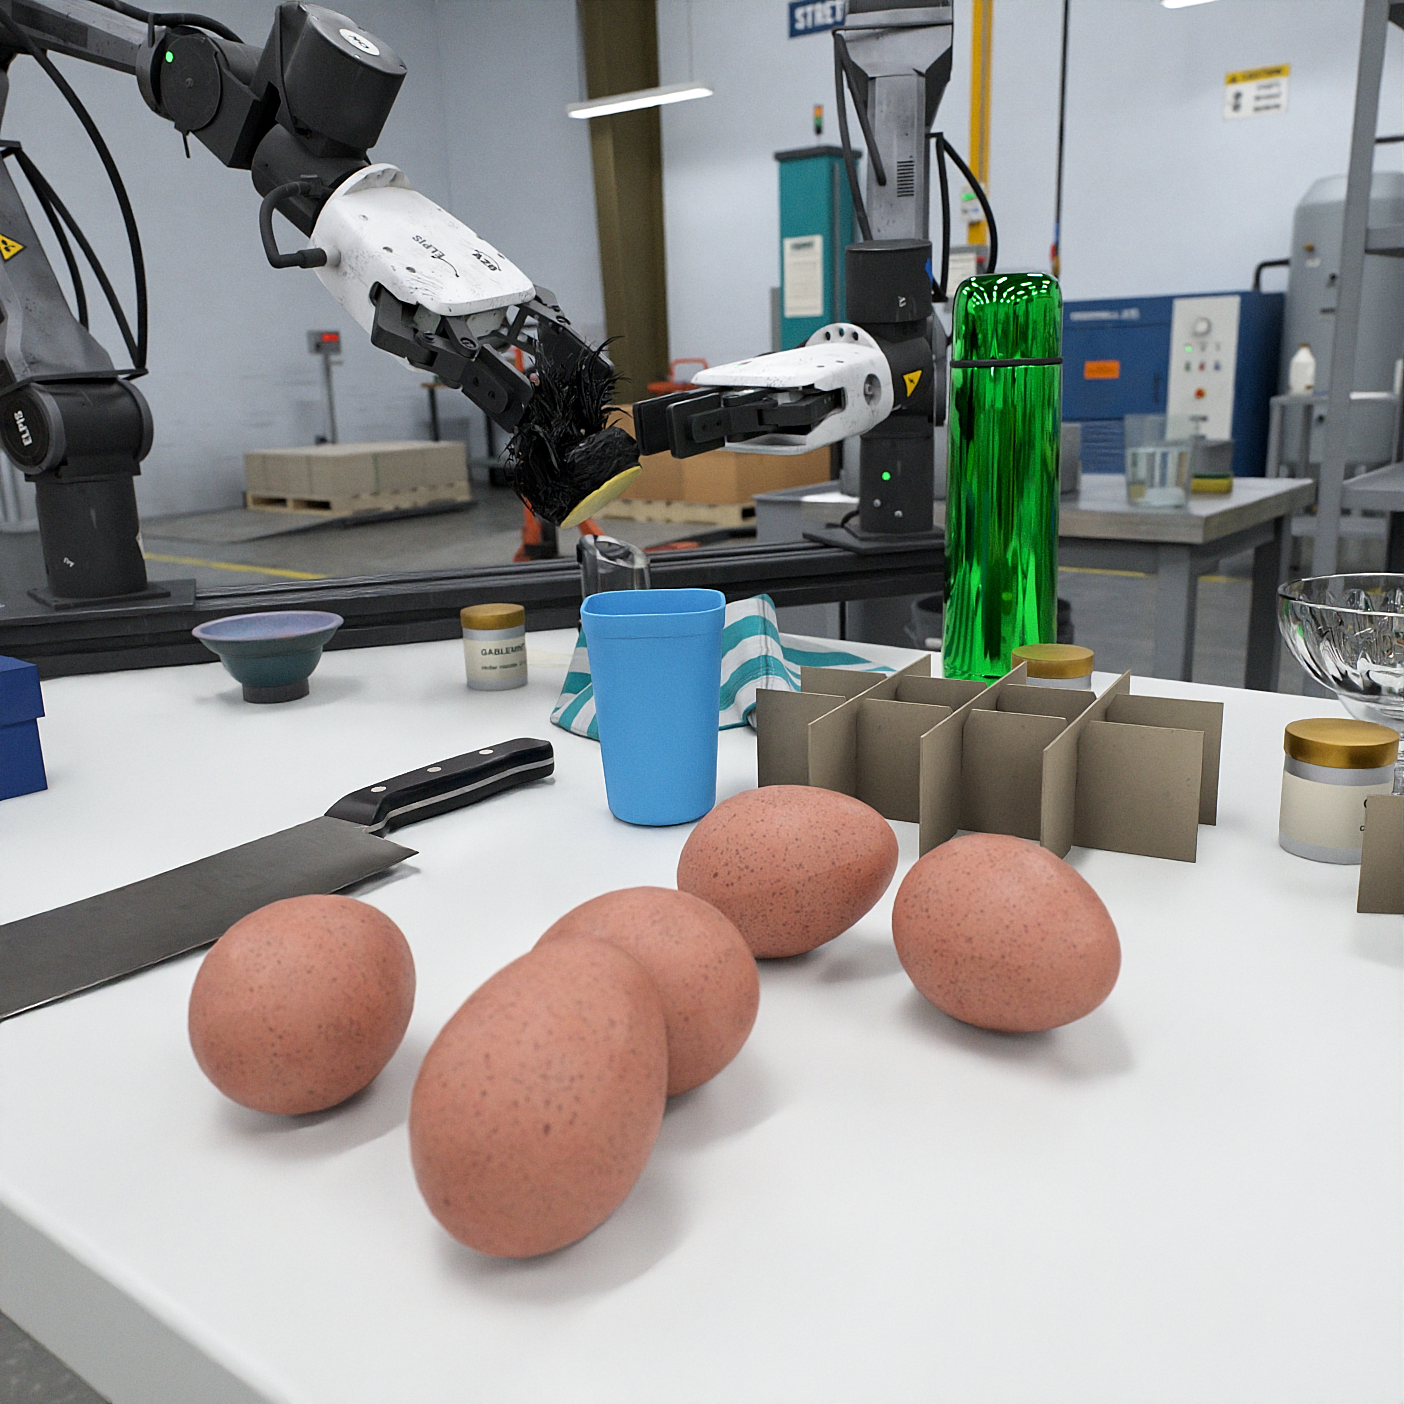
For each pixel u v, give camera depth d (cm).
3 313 94.5
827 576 114.4
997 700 62.8
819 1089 39.3
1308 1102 37.9
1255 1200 33.7
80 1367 34.8
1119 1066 40.0
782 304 941.4
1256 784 64.8
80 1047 43.2
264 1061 35.7
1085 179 859.6
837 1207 33.9
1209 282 826.7
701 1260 32.1
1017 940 38.7
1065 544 230.2
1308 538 734.2
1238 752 69.8
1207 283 827.6
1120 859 55.9
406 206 79.4
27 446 94.1
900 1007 44.0
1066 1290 30.7
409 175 1171.4
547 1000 31.6
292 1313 30.8
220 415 1062.2
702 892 45.8
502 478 1244.2
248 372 1076.1
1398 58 743.6
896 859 46.0
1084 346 803.0
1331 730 55.3
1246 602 564.3
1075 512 223.2
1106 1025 42.4
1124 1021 42.6
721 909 45.4
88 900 53.7
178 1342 30.9
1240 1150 35.8
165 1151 37.3
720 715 78.1
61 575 97.0
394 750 75.1
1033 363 76.8
